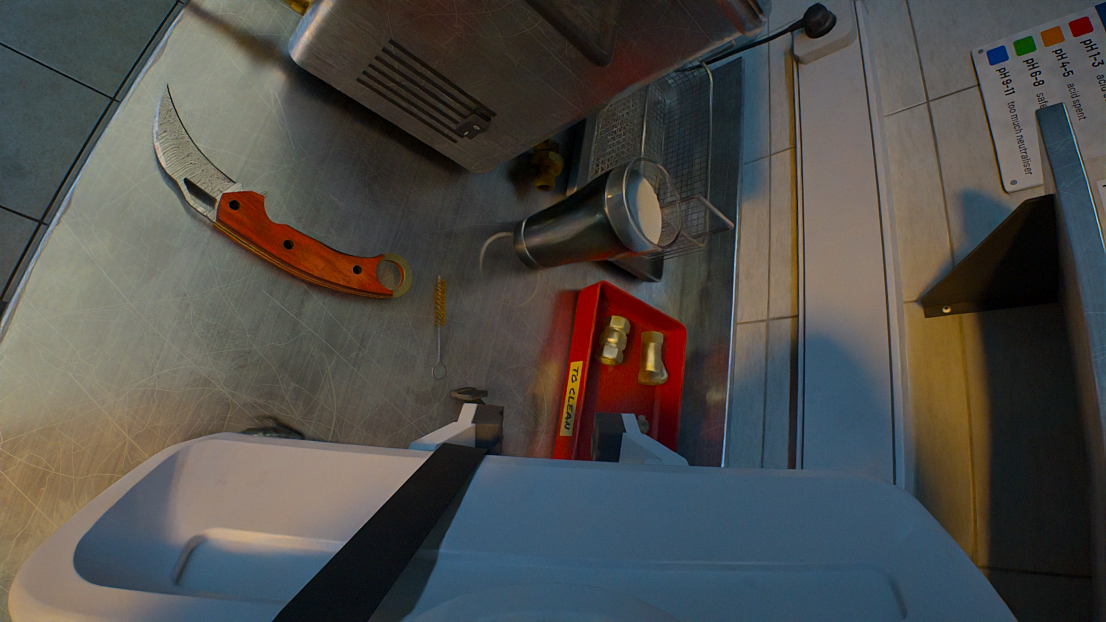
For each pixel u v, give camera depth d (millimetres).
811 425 483
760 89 742
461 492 115
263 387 324
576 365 503
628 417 177
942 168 507
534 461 130
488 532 103
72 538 78
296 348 342
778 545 104
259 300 330
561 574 96
